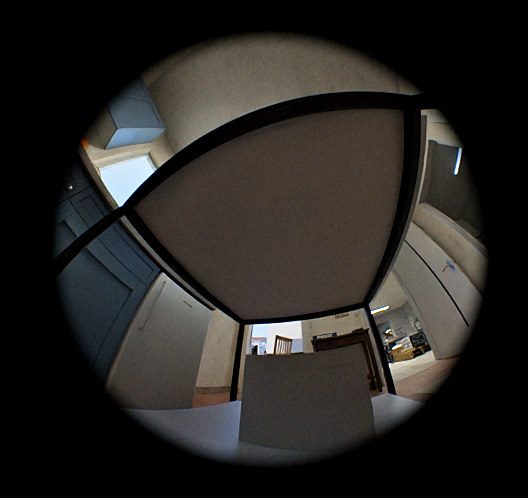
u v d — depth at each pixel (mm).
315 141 230
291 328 3437
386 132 185
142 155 1058
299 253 451
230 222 377
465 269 679
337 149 236
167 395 373
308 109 168
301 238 409
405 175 231
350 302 715
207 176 287
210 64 715
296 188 307
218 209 350
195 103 1068
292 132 222
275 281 563
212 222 378
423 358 1234
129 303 440
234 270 523
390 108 140
